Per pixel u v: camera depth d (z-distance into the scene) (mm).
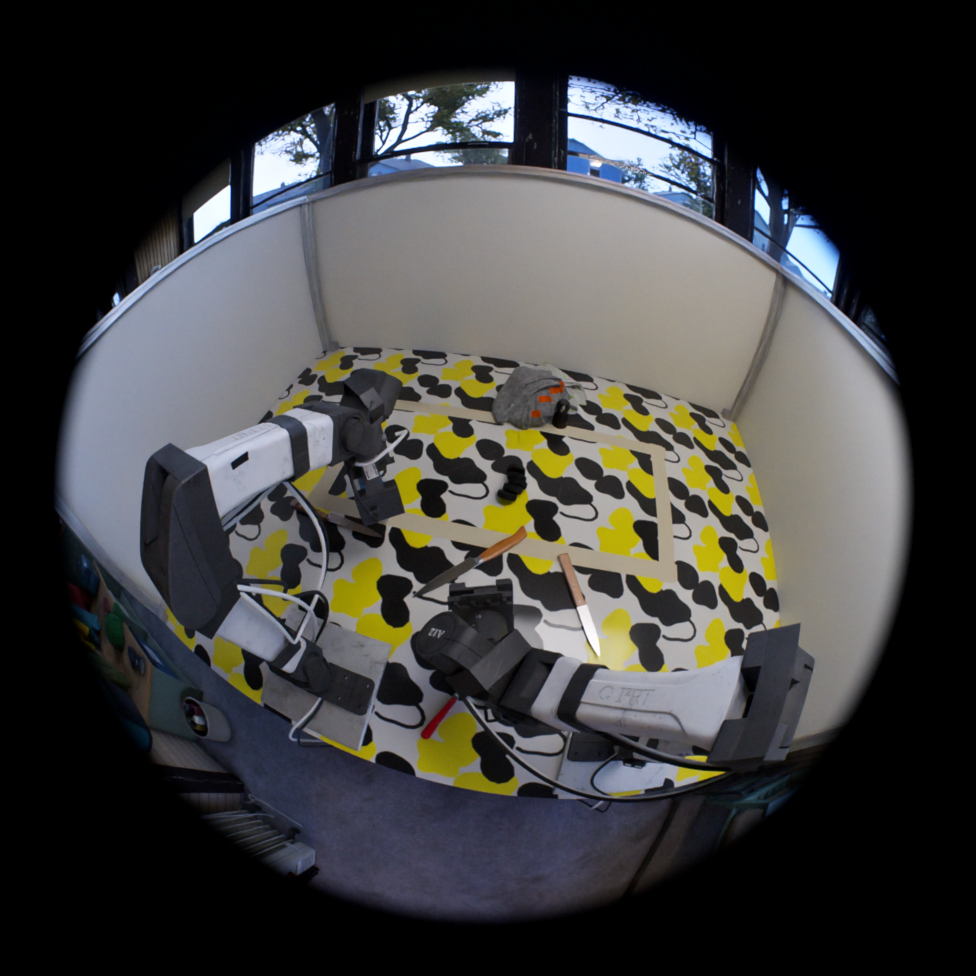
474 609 427
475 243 762
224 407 717
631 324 850
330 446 346
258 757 859
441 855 678
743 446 878
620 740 234
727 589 599
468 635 310
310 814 720
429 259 822
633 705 192
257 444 254
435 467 781
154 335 359
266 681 463
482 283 863
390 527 685
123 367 285
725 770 138
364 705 458
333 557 639
